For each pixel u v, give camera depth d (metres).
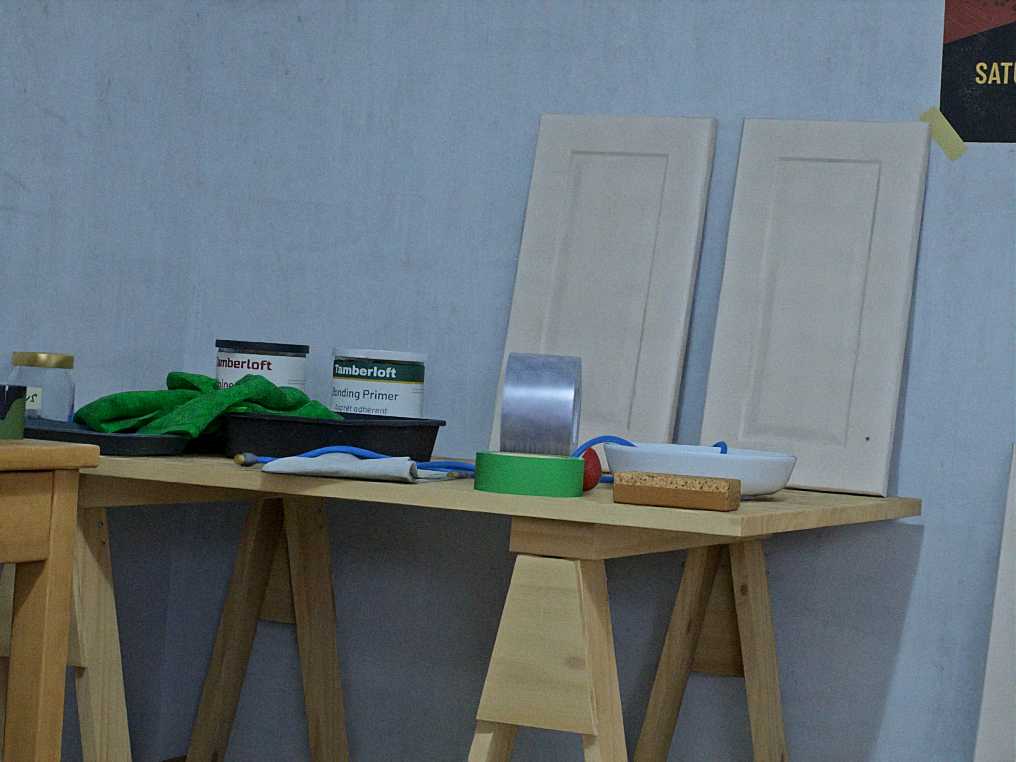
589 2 3.113
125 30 3.159
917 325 2.942
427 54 3.201
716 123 3.039
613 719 2.449
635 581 3.077
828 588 2.980
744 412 2.933
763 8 3.023
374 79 3.231
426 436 2.860
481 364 3.164
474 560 3.164
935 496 2.930
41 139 3.012
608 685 2.449
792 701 2.995
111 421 2.783
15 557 2.321
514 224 3.149
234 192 3.310
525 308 3.064
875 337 2.890
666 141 3.043
